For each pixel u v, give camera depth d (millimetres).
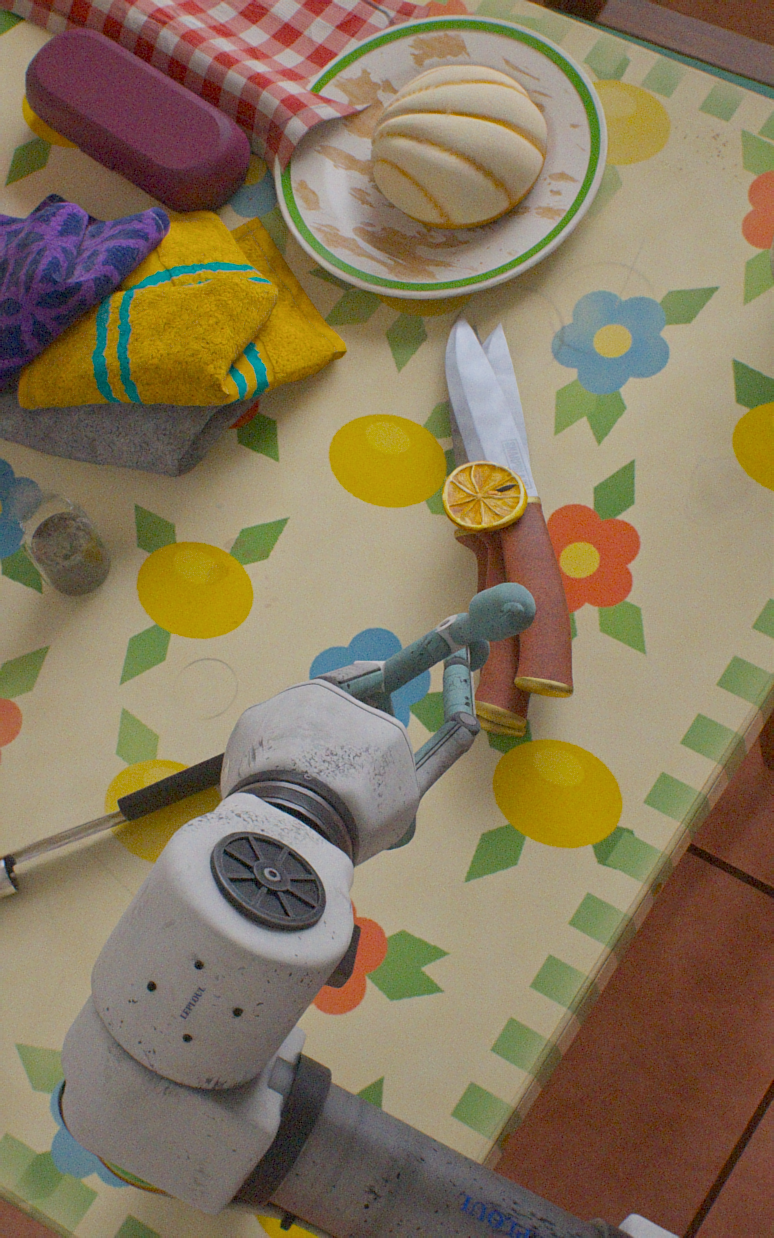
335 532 1307
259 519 1319
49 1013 1219
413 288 1343
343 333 1361
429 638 1052
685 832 1203
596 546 1276
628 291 1339
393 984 1193
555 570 1249
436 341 1347
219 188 1388
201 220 1388
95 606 1314
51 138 1456
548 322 1340
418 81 1361
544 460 1303
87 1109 880
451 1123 1159
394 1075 1174
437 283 1343
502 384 1322
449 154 1335
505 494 1269
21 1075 1208
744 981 1924
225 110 1423
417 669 1053
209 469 1338
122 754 1273
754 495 1272
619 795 1214
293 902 850
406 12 1437
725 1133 1876
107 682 1293
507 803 1223
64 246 1325
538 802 1220
